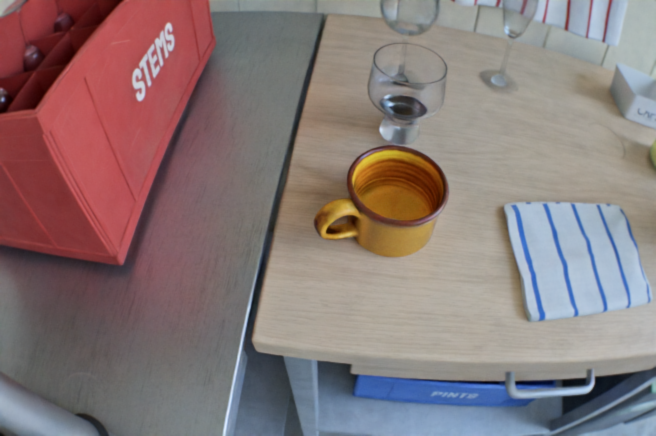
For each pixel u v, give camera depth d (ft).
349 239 1.535
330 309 1.385
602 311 1.333
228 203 1.618
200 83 2.039
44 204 1.165
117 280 1.421
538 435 3.145
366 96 1.976
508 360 1.277
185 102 1.866
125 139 1.367
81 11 1.921
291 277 1.448
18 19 1.537
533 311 1.345
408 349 1.307
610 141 1.891
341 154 1.762
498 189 1.675
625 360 1.269
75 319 1.323
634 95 1.856
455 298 1.406
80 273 1.430
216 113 1.905
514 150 1.806
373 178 1.584
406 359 1.302
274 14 2.440
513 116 1.940
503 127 1.889
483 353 1.292
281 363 3.596
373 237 1.430
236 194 1.642
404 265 1.478
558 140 1.862
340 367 3.356
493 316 1.365
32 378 1.171
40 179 1.062
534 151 1.809
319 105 1.933
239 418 3.299
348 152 1.769
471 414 3.098
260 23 2.375
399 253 1.469
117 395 1.183
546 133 1.884
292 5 2.454
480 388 2.677
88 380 1.200
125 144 1.372
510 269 1.467
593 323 1.330
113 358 1.255
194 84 1.946
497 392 2.771
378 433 3.038
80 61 0.987
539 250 1.481
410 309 1.385
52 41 1.724
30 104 1.523
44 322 1.304
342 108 1.923
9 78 1.518
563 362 1.268
